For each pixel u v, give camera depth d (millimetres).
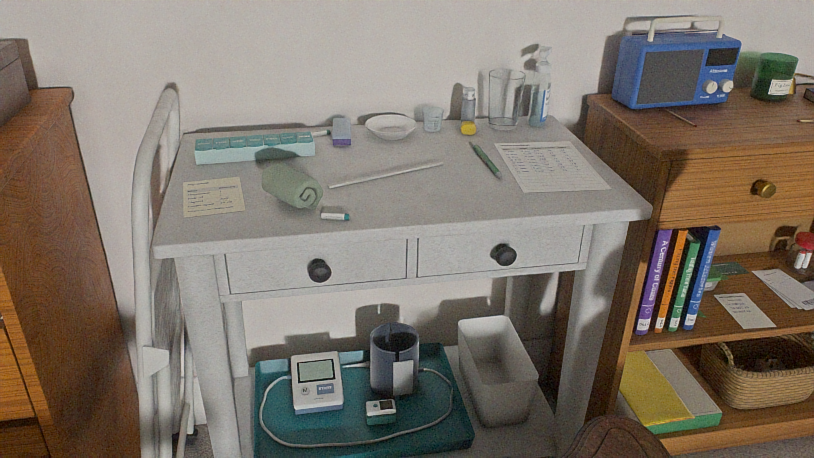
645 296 1334
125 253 1396
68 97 1176
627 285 1296
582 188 1082
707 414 1527
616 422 1105
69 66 1198
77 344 1159
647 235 1216
